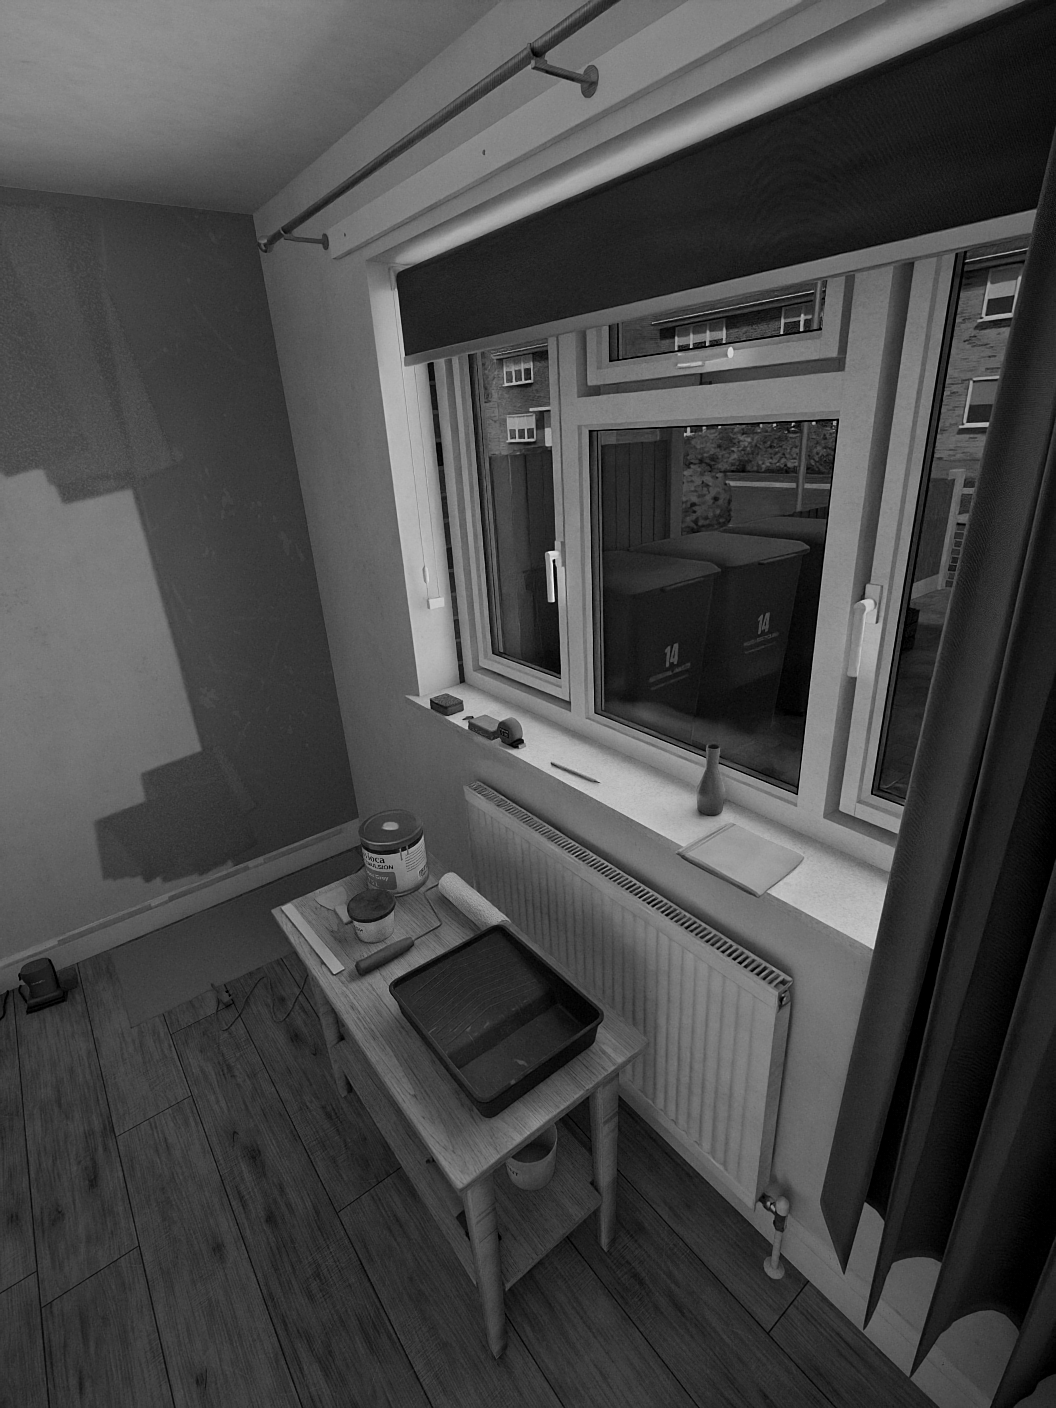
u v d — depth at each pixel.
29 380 1.946
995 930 0.854
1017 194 0.744
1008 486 0.657
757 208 0.969
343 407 2.037
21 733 2.168
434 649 2.158
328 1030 1.787
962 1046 0.933
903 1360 1.275
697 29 0.892
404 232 1.554
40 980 2.234
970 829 0.702
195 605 2.375
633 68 0.978
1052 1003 0.721
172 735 2.447
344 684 2.694
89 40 1.194
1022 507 0.631
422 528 2.018
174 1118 1.857
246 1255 1.534
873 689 1.167
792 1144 1.375
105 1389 1.330
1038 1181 0.937
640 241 1.135
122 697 2.315
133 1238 1.581
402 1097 1.183
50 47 1.207
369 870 1.689
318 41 1.241
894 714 3.967
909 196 0.823
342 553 2.347
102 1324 1.429
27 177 1.765
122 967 2.407
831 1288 1.379
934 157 0.793
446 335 1.627
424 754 2.272
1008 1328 1.092
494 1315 1.285
